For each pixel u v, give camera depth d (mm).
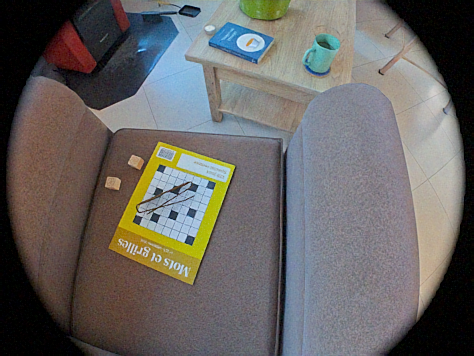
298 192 398
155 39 1264
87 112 453
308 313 285
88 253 426
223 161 499
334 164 302
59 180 386
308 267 311
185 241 434
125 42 1264
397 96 1124
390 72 1190
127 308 391
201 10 1375
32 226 316
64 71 1195
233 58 640
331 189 296
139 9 1405
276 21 709
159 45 1243
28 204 311
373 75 1174
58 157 375
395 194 258
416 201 911
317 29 698
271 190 476
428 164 977
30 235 309
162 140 518
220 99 921
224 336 377
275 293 409
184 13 1338
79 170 439
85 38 981
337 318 237
